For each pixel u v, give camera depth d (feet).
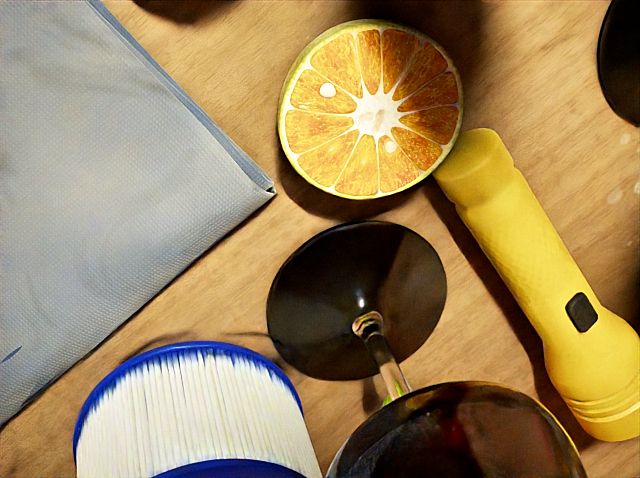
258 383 1.360
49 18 1.101
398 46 1.144
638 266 1.517
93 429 1.341
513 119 1.334
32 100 1.150
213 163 1.214
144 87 1.167
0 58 1.116
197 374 1.330
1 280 1.252
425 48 1.153
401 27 1.134
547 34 1.282
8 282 1.254
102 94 1.159
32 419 1.397
